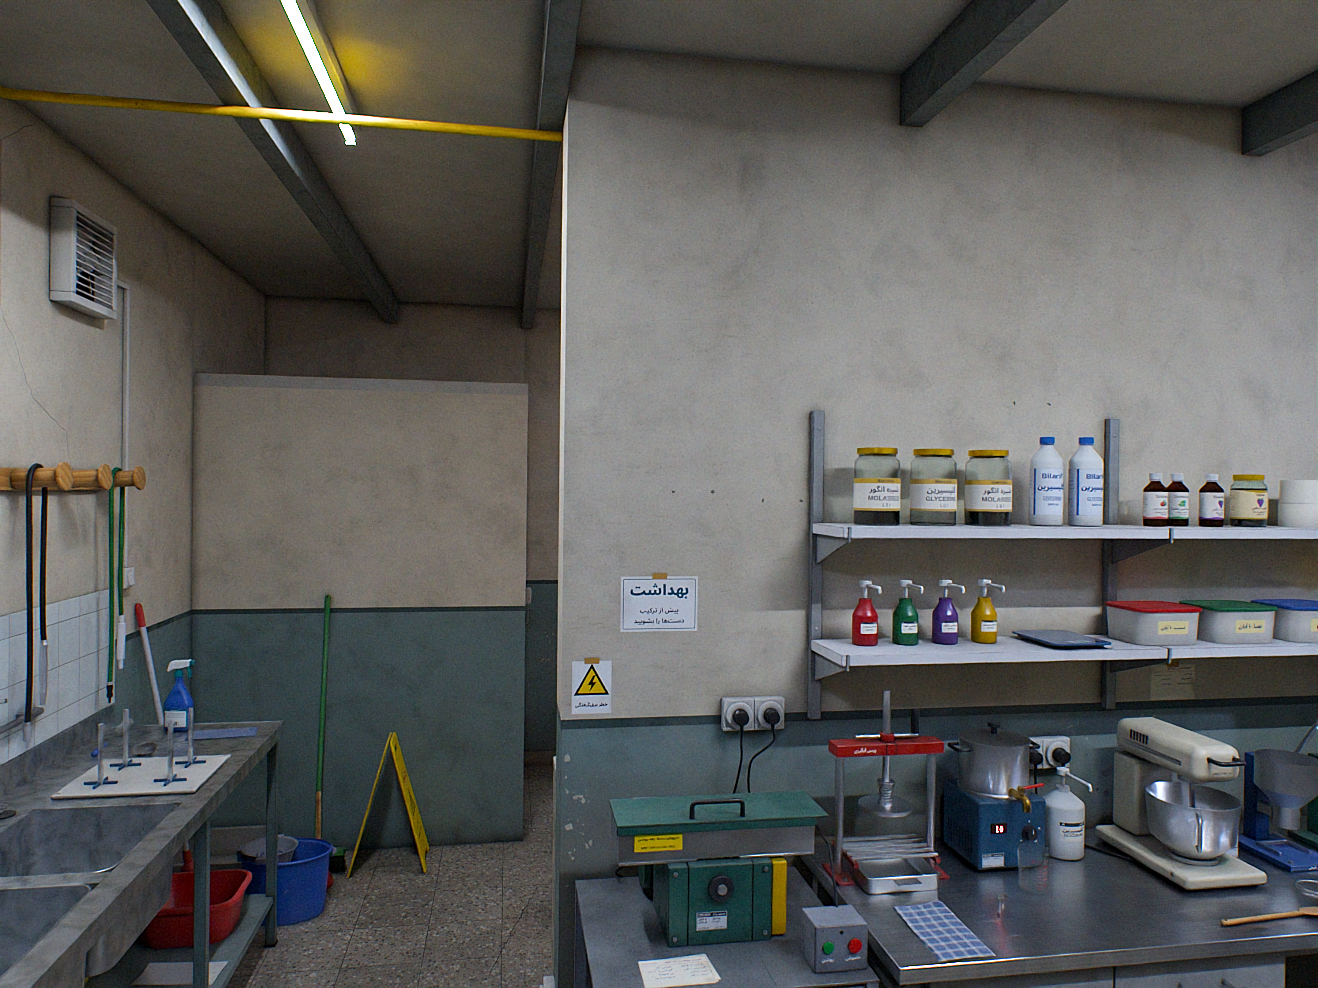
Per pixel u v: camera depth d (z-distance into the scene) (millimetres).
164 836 2364
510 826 4535
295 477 4346
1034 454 2439
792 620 2435
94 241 3216
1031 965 1860
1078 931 1972
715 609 2398
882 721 2482
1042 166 2553
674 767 2382
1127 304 2602
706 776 2397
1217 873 2189
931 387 2500
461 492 4481
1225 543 2663
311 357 5542
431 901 3873
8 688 2692
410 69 2476
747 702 2384
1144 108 2607
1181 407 2635
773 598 2426
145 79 2557
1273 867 2322
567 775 2334
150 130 2928
